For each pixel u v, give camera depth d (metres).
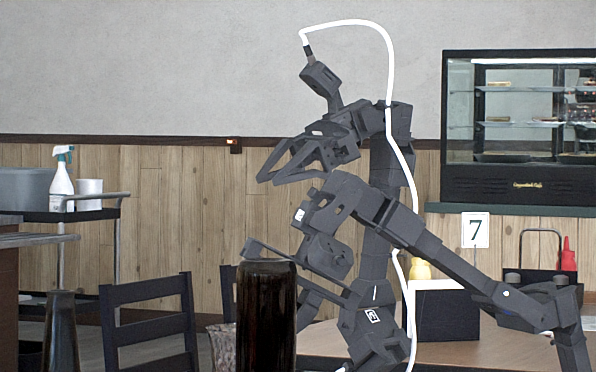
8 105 10.044
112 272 9.777
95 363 8.250
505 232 6.322
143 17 9.642
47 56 9.920
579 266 6.207
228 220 9.452
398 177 2.230
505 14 8.742
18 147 10.023
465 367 3.039
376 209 1.935
